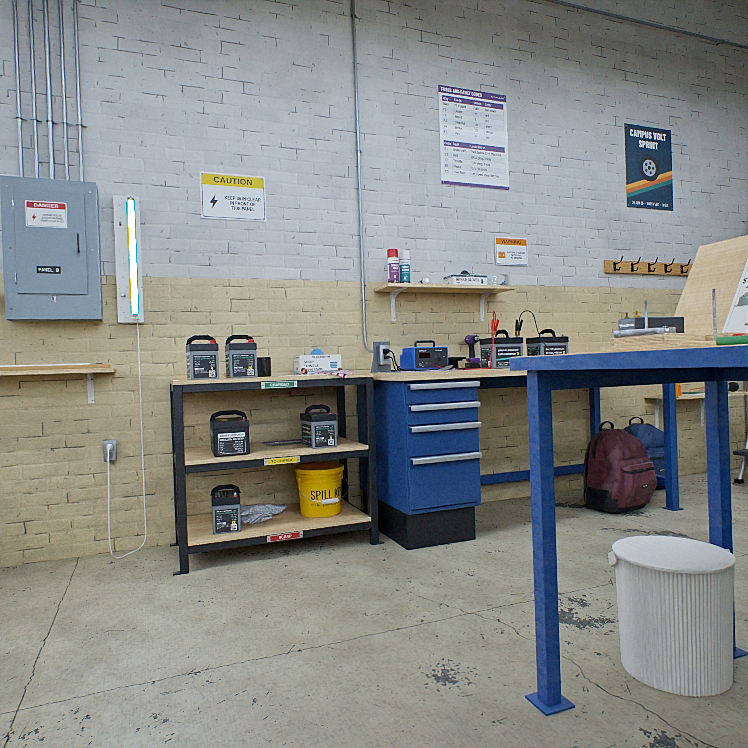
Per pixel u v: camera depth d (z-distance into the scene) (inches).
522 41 149.34
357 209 132.76
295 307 127.41
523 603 82.66
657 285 165.64
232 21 122.77
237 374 105.20
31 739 55.31
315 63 129.32
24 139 108.78
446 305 140.97
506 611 80.19
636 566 61.04
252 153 124.17
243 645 72.90
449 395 109.17
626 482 126.18
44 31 109.14
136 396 115.61
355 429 132.33
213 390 101.94
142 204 116.18
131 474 115.21
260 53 124.89
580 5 156.16
